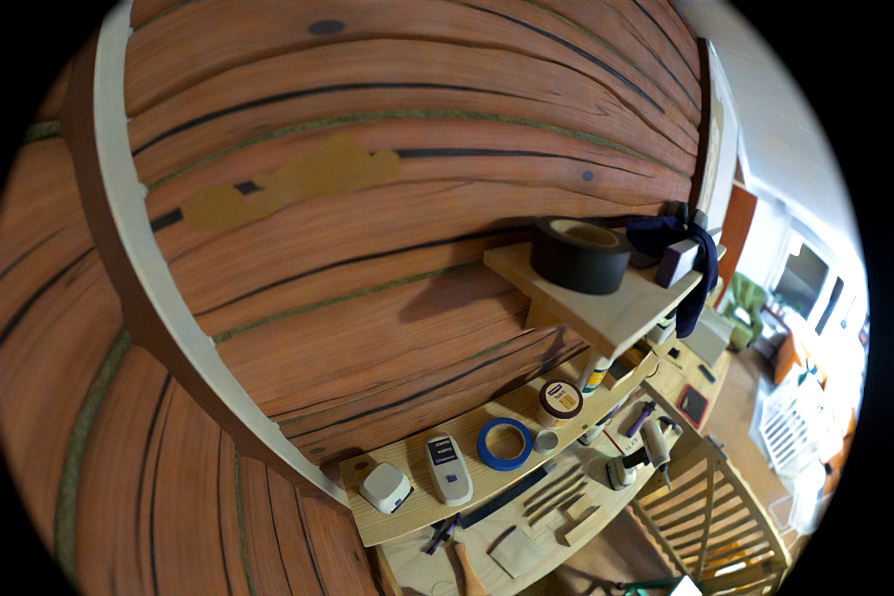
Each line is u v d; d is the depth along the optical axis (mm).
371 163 208
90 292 85
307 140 175
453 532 574
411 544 551
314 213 215
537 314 410
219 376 234
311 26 107
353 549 512
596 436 712
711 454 543
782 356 1082
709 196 536
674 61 197
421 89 180
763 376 1347
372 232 251
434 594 430
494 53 171
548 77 201
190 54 72
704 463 1049
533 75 196
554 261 234
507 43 165
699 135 378
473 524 584
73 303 66
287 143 170
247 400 286
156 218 141
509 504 623
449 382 459
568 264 223
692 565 449
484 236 310
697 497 580
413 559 515
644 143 317
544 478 670
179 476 139
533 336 504
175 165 132
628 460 560
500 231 315
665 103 272
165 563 64
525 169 272
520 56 178
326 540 388
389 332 334
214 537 136
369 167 209
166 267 167
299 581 215
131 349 143
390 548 541
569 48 177
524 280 261
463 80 184
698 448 608
